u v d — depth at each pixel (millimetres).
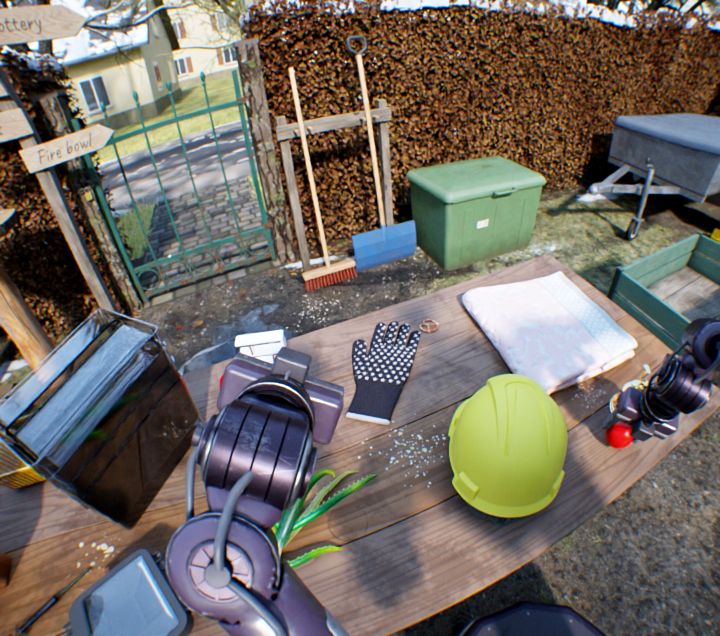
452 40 2234
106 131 1493
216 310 2363
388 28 2058
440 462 670
